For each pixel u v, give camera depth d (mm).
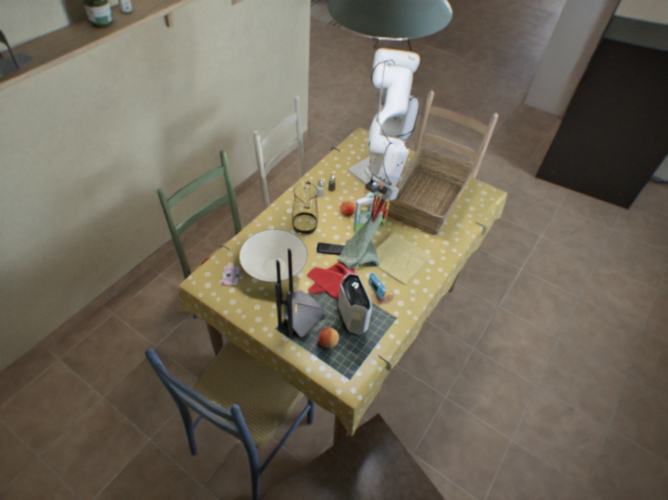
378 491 1821
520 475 2304
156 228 2894
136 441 2347
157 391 2503
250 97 3047
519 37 4934
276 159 2636
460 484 2269
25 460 2288
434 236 2208
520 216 3364
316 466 1868
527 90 4342
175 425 2398
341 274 2030
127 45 2193
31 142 2040
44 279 2413
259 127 3266
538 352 2708
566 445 2398
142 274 2964
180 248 2327
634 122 3065
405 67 1992
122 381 2533
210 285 2001
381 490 1823
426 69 4528
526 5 5376
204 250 3095
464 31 4991
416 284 2034
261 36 2879
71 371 2563
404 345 1924
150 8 2054
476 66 4578
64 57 1806
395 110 1906
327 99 4191
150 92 2409
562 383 2599
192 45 2490
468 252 2228
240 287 1999
